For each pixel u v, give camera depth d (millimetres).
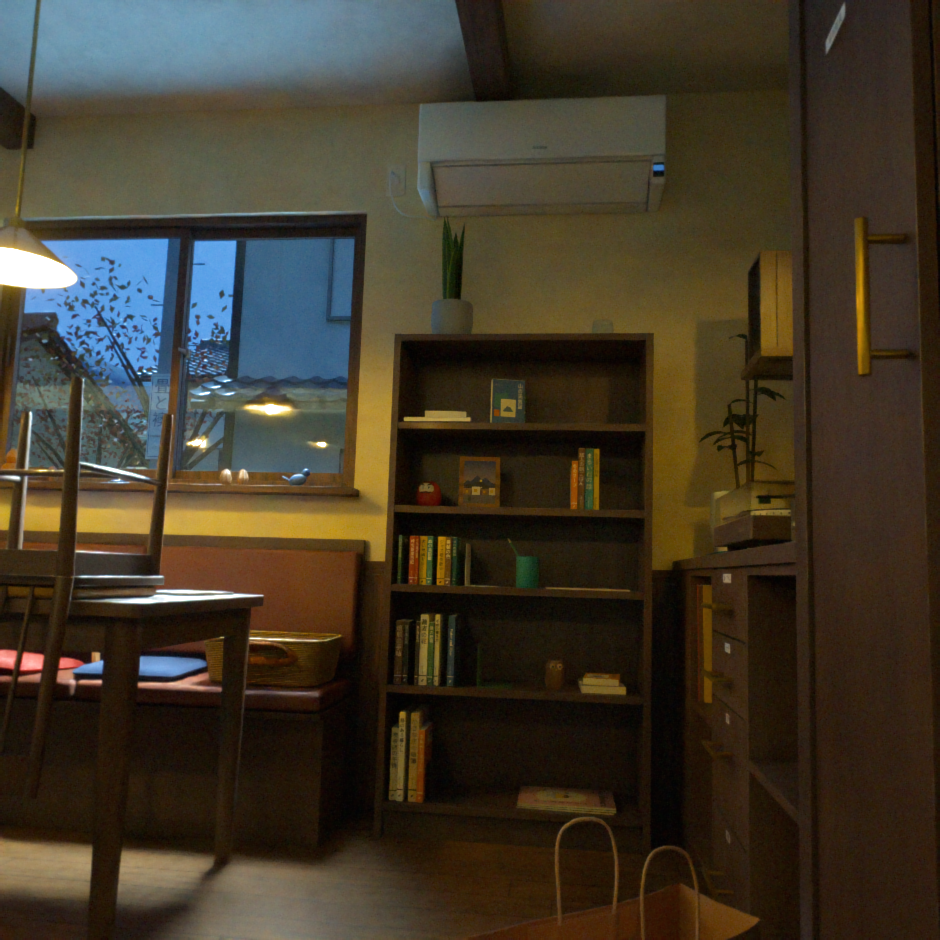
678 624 2729
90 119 3283
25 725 2594
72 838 2458
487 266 3020
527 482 2901
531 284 2993
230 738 2316
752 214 2928
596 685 2573
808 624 1138
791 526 1553
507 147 2804
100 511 3086
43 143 3295
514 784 2788
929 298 784
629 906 1269
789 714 1606
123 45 2837
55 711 2587
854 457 984
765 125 2960
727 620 1848
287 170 3158
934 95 807
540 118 2802
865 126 965
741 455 2836
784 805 1328
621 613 2812
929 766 743
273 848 2427
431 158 2833
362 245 3118
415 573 2663
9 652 2830
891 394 871
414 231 3069
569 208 2957
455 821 2552
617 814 2519
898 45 846
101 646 1767
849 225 1016
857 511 970
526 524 2885
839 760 1020
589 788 2758
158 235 3241
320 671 2575
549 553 2864
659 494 2853
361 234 3124
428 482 2754
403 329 3030
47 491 3120
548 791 2689
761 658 1624
